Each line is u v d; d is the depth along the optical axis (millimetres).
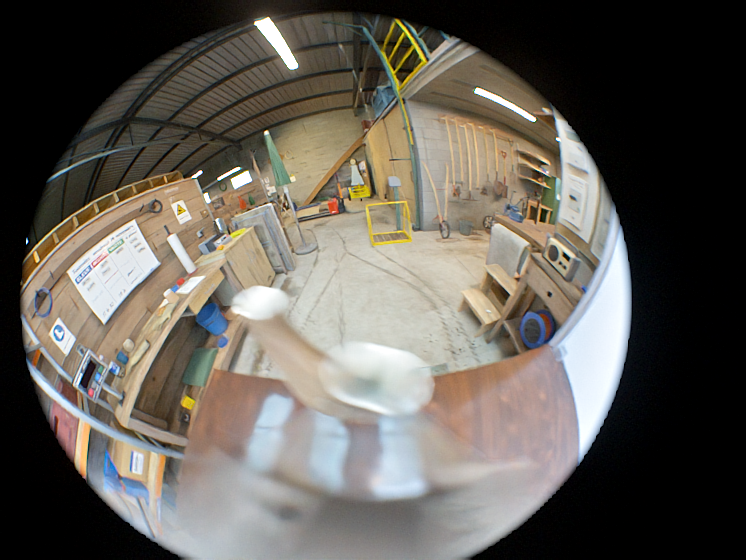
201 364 1204
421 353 1194
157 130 1564
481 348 1025
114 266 639
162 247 1154
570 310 230
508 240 788
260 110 3355
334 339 1513
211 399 418
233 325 1605
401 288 1791
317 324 1694
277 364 207
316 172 6645
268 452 287
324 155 6007
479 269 1686
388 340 1368
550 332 433
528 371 227
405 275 1939
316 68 1471
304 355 192
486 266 1020
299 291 2181
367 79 2030
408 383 91
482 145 1250
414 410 302
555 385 138
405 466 210
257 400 403
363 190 6267
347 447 276
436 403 295
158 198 990
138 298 904
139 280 894
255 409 382
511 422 169
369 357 123
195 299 1091
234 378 470
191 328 1479
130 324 801
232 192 5038
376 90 1641
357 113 4281
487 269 997
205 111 2111
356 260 2435
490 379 276
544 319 473
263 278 2165
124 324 742
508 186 1585
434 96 771
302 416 353
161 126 1407
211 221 1831
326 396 167
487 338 1023
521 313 773
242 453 284
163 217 1110
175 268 1329
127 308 787
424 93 767
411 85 711
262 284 2127
